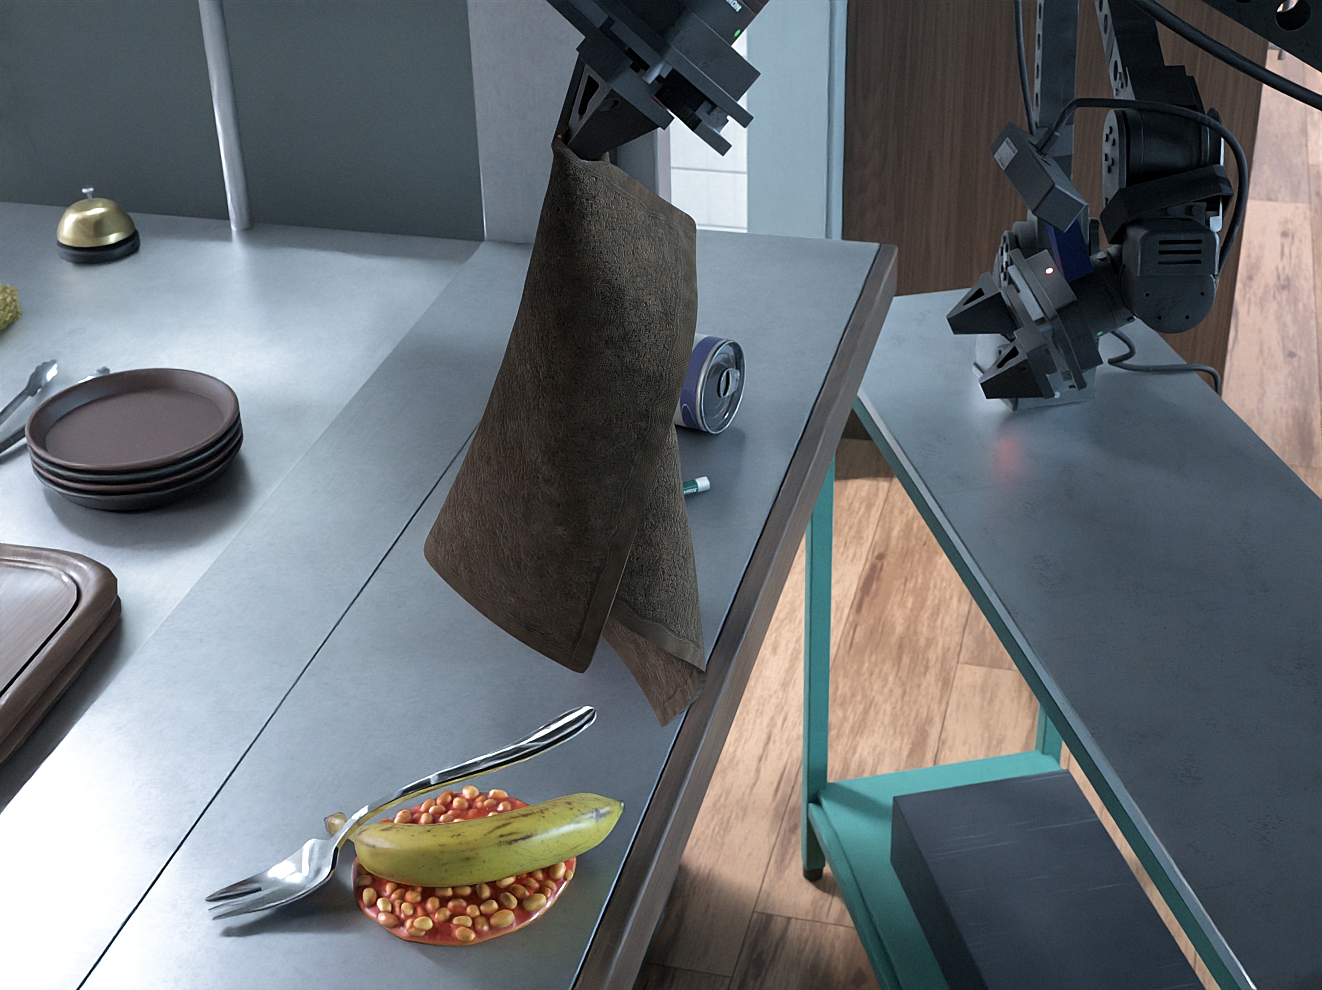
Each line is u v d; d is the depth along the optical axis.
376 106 2.130
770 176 3.143
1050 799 2.266
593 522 1.030
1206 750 1.457
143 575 1.524
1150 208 1.386
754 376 1.678
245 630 1.365
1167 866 1.361
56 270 2.035
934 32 3.124
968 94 3.160
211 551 1.552
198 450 1.604
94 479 1.578
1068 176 1.827
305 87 2.140
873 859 2.335
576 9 0.957
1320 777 1.427
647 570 1.051
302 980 1.072
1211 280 1.367
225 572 1.430
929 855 2.188
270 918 1.115
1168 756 1.452
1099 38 3.062
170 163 2.233
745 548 1.441
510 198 1.915
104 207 2.052
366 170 2.172
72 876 1.149
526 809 1.119
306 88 2.141
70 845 1.173
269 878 1.140
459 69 2.083
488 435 1.059
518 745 1.165
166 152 2.227
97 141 2.243
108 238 2.044
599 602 1.051
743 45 3.195
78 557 1.481
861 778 2.466
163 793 1.213
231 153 2.073
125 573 1.527
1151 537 1.714
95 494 1.590
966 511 1.760
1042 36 1.787
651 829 1.173
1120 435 1.873
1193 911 1.327
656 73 0.914
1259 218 4.349
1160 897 2.485
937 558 3.183
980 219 3.260
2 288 1.942
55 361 1.818
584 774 1.219
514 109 1.867
